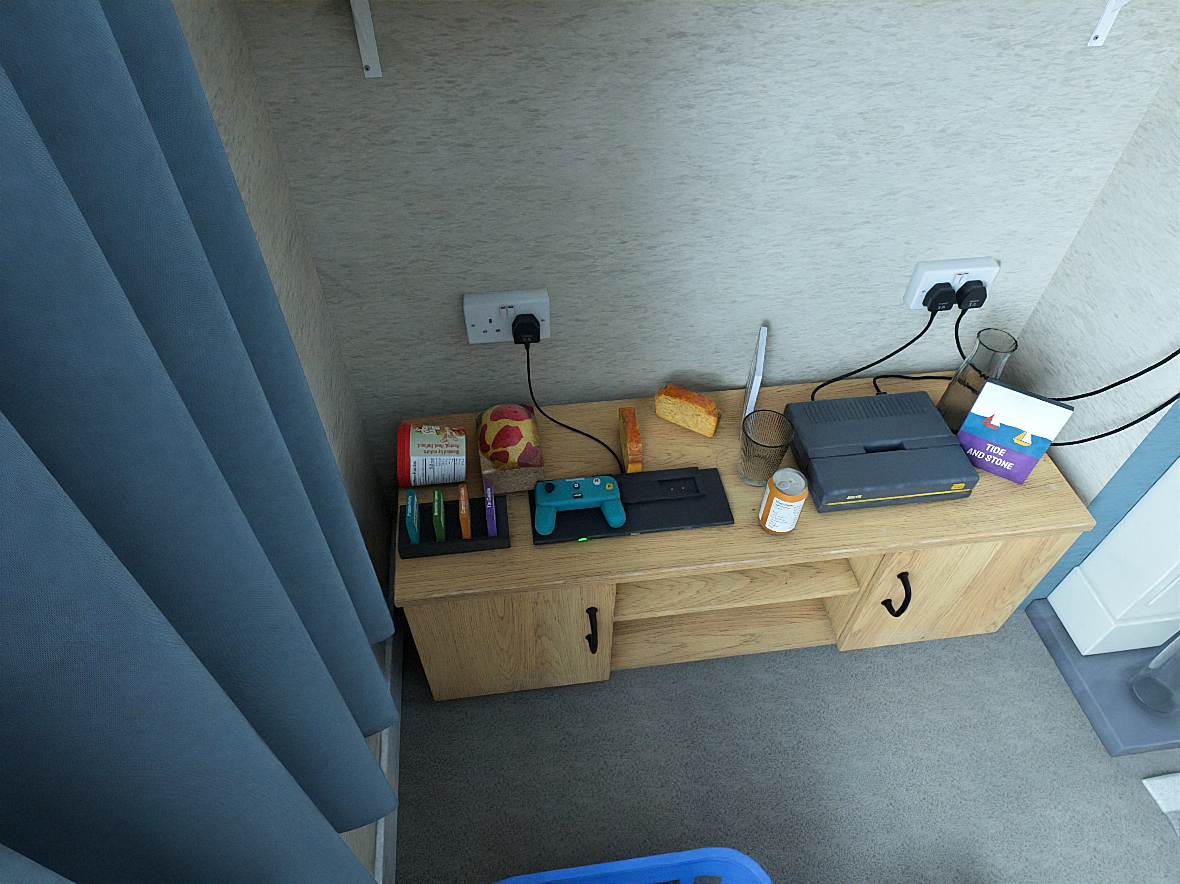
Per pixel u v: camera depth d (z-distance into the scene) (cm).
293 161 107.0
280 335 46.1
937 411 138.3
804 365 151.8
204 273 33.0
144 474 29.6
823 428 135.0
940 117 115.3
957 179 124.0
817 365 152.3
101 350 25.4
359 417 144.3
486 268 124.6
